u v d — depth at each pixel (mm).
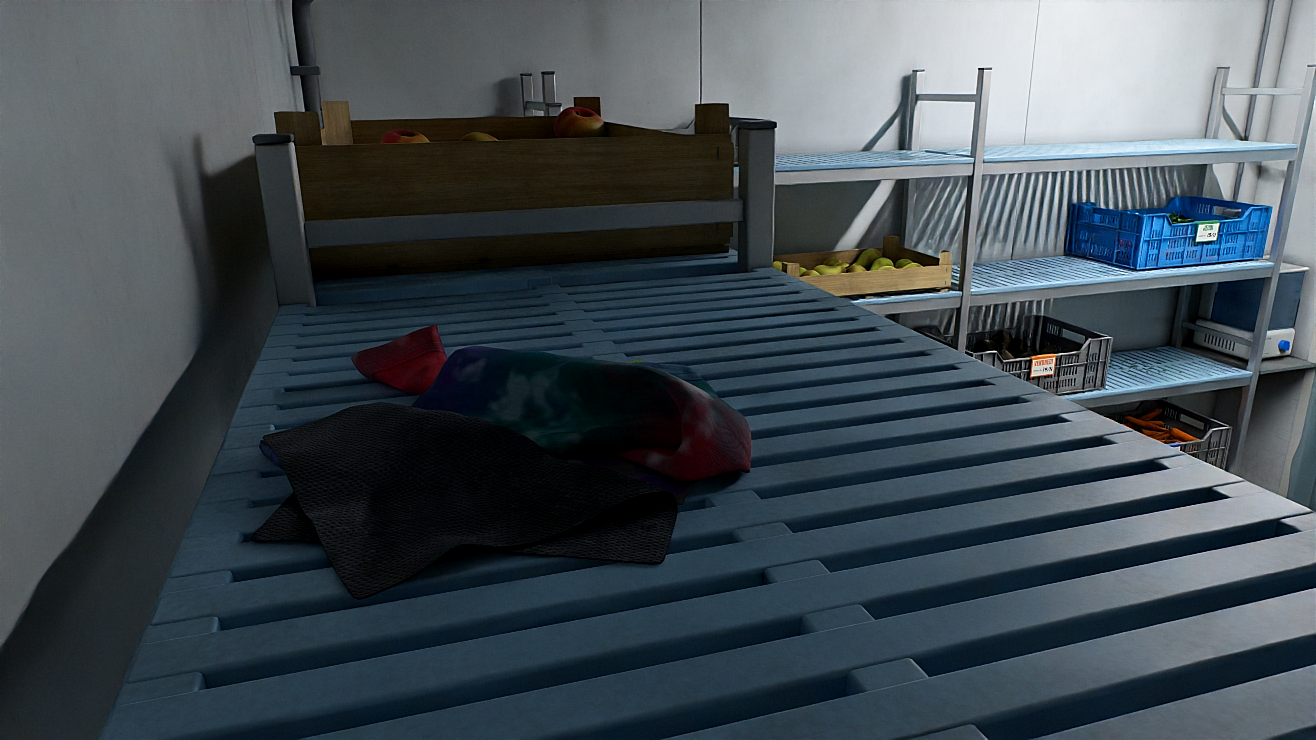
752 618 277
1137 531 327
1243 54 2931
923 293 2438
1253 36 2922
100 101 471
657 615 279
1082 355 2678
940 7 2561
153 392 511
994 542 321
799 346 559
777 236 2617
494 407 435
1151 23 2790
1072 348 2835
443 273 790
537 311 654
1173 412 3311
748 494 361
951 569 303
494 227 727
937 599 294
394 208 764
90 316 419
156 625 278
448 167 767
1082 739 224
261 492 367
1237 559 307
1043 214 2878
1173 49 2843
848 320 628
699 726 241
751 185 776
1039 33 2682
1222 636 265
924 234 2765
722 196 845
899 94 2602
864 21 2504
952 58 2619
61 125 409
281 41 1511
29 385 343
